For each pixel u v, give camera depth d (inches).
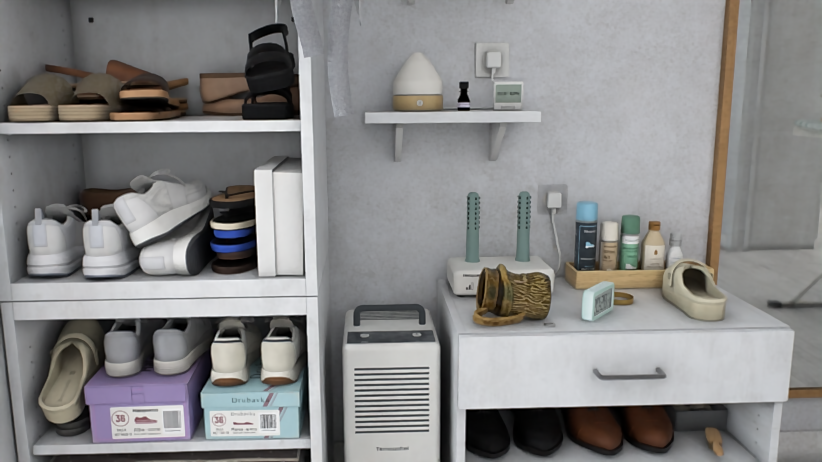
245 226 54.20
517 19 67.40
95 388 54.24
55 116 51.11
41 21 57.65
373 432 59.60
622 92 69.05
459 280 63.99
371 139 69.00
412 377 58.85
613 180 70.63
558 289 66.94
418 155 69.46
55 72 58.24
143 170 66.21
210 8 63.75
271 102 59.86
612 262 67.62
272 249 52.85
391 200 70.18
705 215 71.65
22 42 54.40
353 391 58.89
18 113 50.03
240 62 64.72
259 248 52.80
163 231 52.70
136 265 55.38
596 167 70.33
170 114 54.31
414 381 58.92
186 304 52.77
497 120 62.44
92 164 65.93
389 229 70.72
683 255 72.34
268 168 52.70
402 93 62.91
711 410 64.51
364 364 58.49
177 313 52.87
